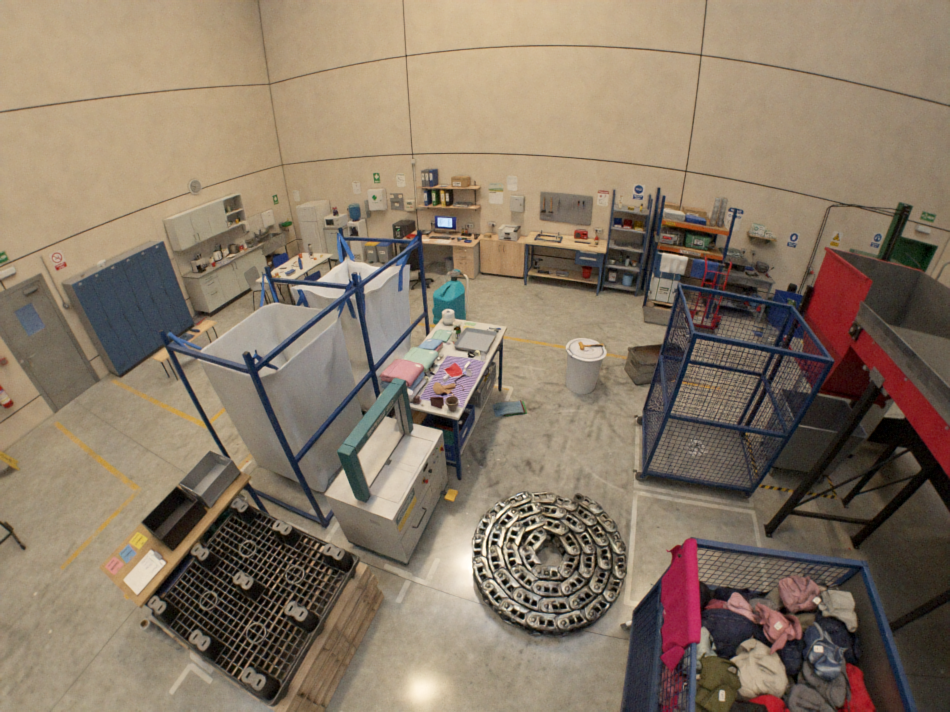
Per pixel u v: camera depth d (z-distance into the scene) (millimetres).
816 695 1126
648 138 5750
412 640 2468
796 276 5978
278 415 2771
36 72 3175
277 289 7798
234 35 5914
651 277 6545
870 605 1316
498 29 5454
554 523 3072
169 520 2398
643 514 3298
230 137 6733
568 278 7188
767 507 3172
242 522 2452
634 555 2966
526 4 5073
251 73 6651
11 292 3635
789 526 2957
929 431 1393
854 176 4655
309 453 3256
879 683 1084
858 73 3831
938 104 3496
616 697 2050
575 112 5921
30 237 3746
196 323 6699
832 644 1251
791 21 3853
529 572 2712
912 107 3703
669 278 6249
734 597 1657
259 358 2334
